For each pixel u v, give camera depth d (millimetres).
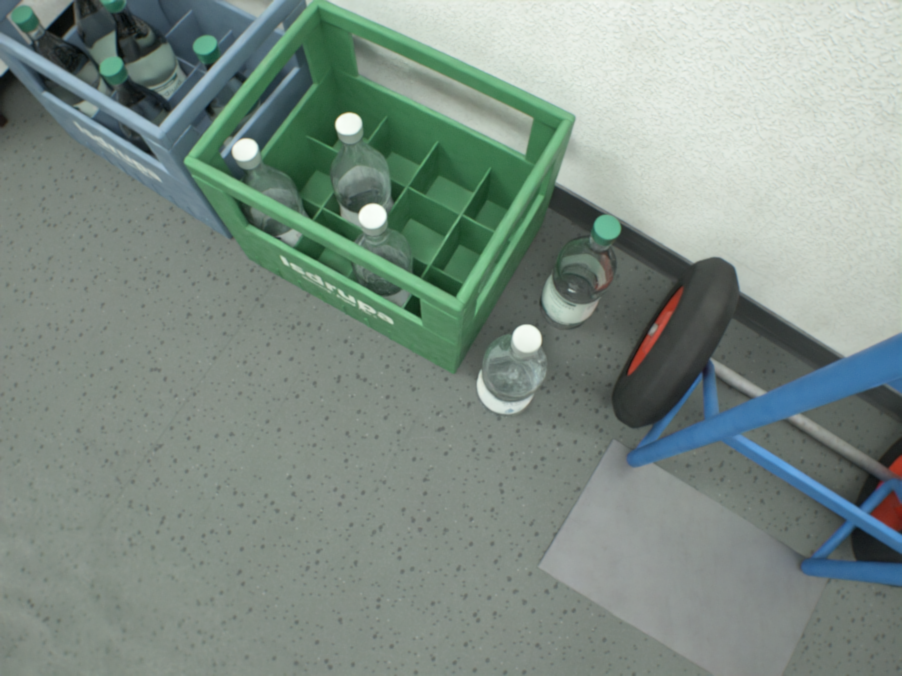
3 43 809
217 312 1024
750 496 950
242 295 1032
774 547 924
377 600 909
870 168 630
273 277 1040
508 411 923
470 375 999
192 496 946
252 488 951
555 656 889
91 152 1103
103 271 1042
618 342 1014
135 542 927
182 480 953
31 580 908
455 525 939
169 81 994
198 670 879
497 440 973
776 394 515
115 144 935
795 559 919
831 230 741
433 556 927
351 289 864
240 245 984
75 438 967
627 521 936
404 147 1057
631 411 826
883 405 975
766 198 765
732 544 926
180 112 775
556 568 918
